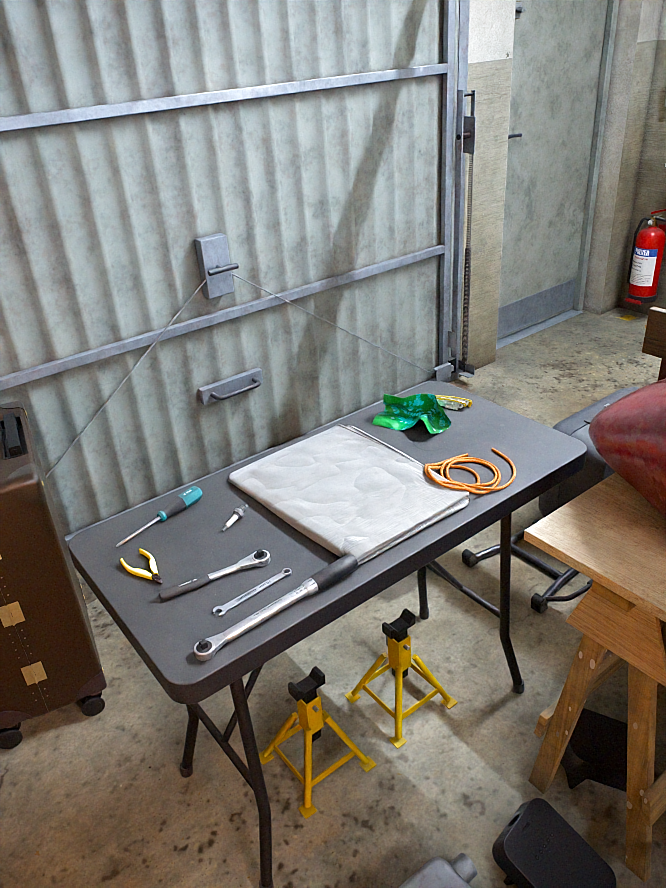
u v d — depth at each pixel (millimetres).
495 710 1852
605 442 1283
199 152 2308
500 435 1603
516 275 3775
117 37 2035
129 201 2216
